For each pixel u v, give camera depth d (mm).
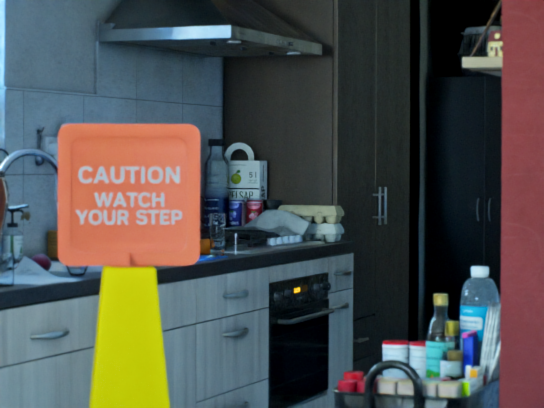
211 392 4856
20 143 4887
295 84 6264
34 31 4970
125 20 5376
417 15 8741
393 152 6918
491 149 9047
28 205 4626
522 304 3157
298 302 5559
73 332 4022
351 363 6129
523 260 3155
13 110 4844
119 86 5517
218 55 6123
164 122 5867
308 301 5655
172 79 5927
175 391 4609
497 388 3492
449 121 9136
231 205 6128
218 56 6139
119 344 2747
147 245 2807
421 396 3222
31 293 3808
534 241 3146
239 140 6358
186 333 4677
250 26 5387
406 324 7143
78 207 2789
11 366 3734
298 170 6267
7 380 3716
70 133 2781
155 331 2757
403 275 7086
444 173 9154
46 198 5047
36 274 4167
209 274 4817
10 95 4825
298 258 5542
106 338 2745
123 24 5353
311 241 5947
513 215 3160
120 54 5520
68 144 2781
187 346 4685
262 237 5639
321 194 6233
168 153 2808
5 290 3711
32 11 4955
